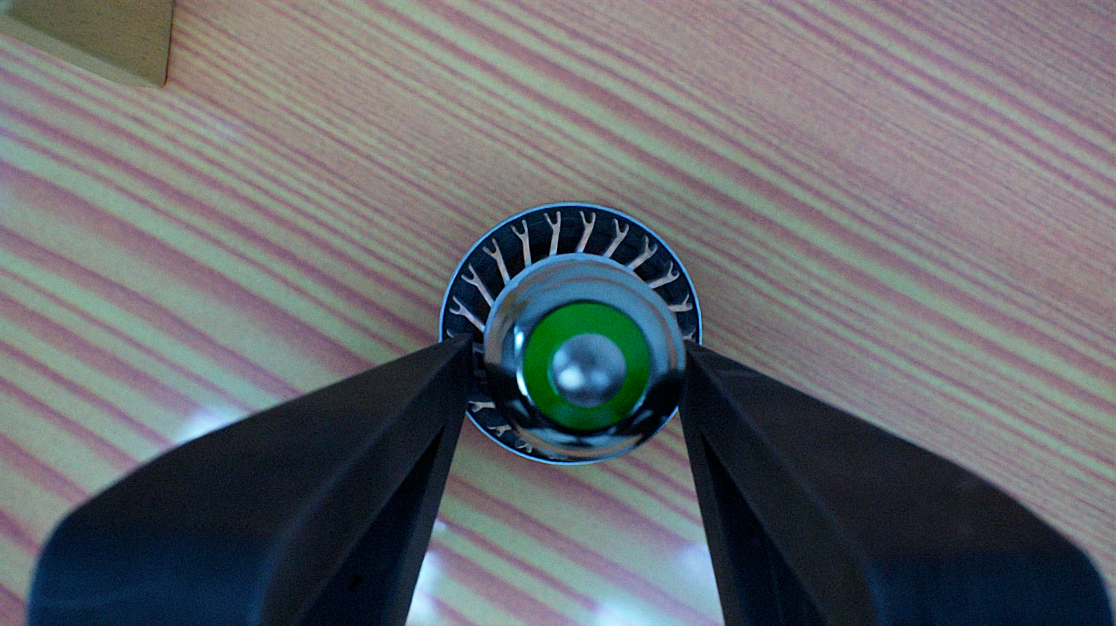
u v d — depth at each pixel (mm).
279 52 166
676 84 168
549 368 108
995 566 71
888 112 169
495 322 117
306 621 108
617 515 171
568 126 168
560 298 112
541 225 163
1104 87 170
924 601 70
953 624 69
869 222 170
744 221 170
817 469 90
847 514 80
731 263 170
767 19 168
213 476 84
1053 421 173
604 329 108
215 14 166
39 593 71
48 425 168
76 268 167
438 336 168
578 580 172
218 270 168
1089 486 173
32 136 166
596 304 112
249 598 70
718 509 120
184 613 70
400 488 122
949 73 169
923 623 69
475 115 168
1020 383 172
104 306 167
